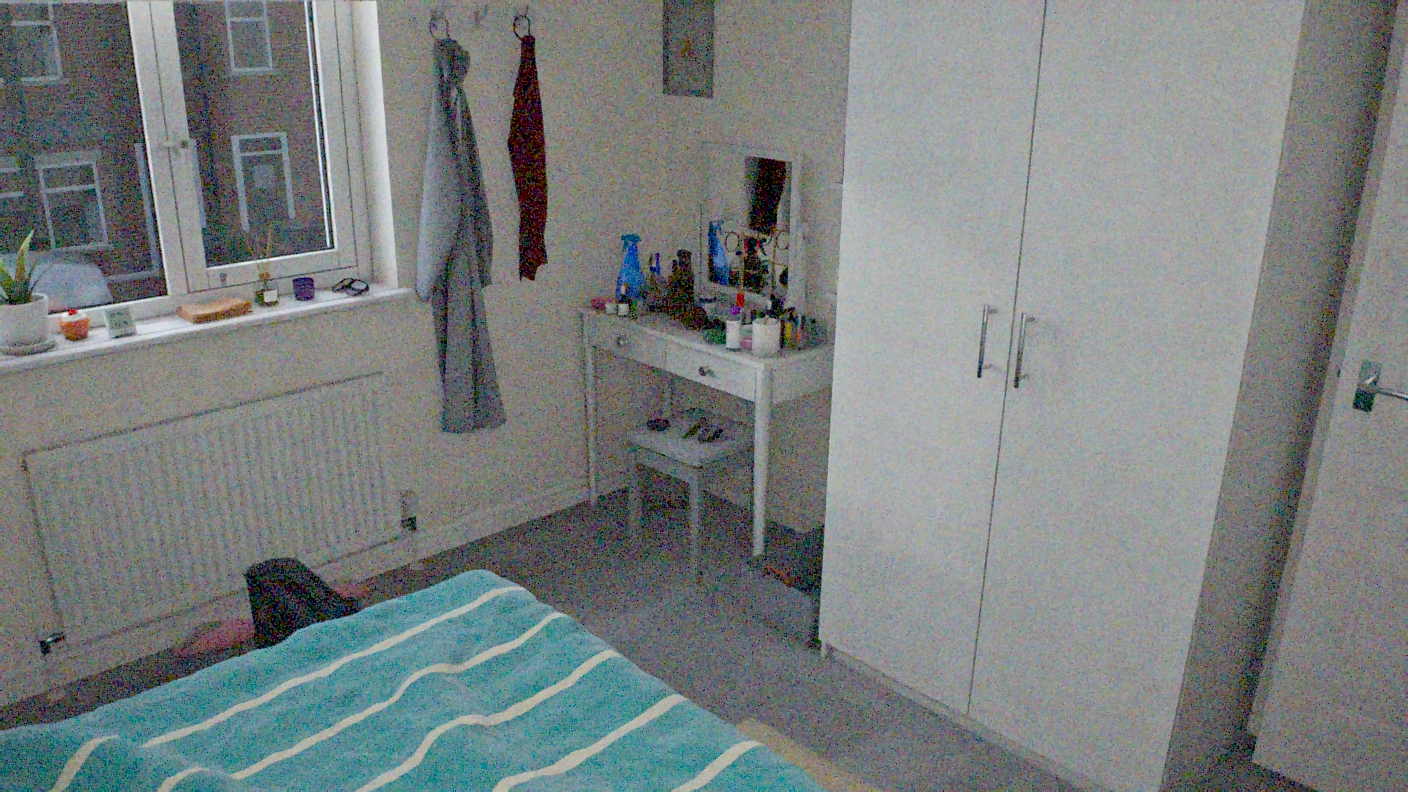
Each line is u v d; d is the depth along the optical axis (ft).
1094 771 8.046
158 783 5.099
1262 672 8.853
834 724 9.104
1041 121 7.196
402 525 11.330
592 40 11.674
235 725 5.784
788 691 9.552
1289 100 6.039
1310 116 6.324
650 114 12.495
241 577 10.164
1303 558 7.926
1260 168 6.238
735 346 10.702
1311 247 6.929
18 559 8.950
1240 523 7.330
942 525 8.600
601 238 12.465
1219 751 8.536
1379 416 7.332
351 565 11.212
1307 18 5.917
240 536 10.063
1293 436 7.705
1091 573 7.696
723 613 10.801
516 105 10.983
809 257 11.522
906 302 8.367
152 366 9.342
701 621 10.653
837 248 11.212
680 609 10.866
